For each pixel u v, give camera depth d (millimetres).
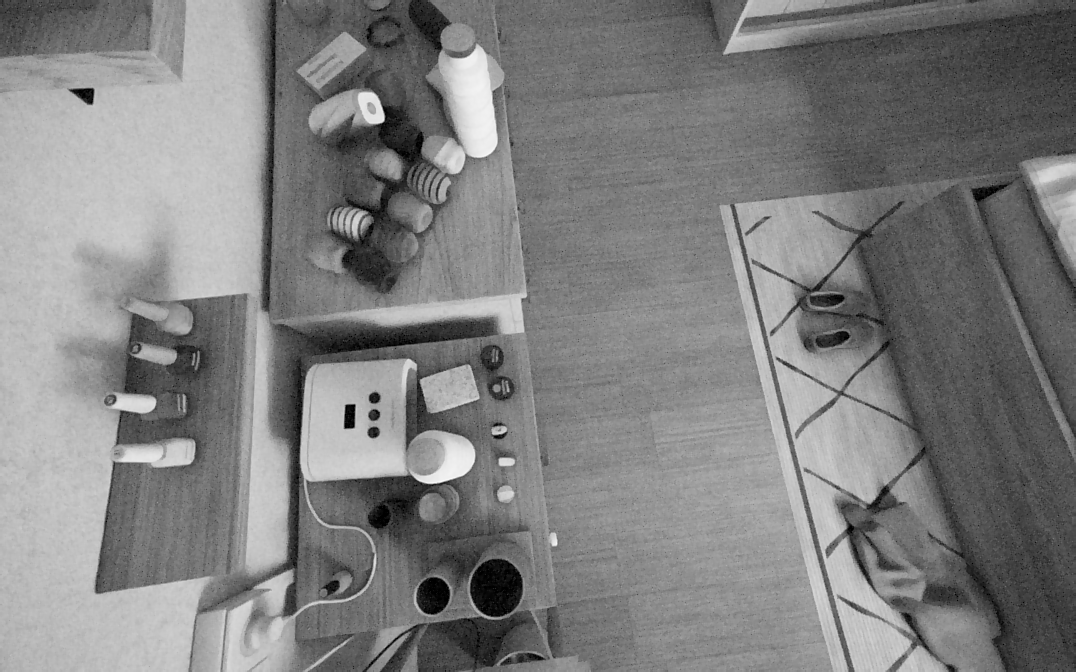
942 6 1888
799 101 1876
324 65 829
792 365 1594
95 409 460
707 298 1661
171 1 357
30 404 406
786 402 1562
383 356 826
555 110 1863
